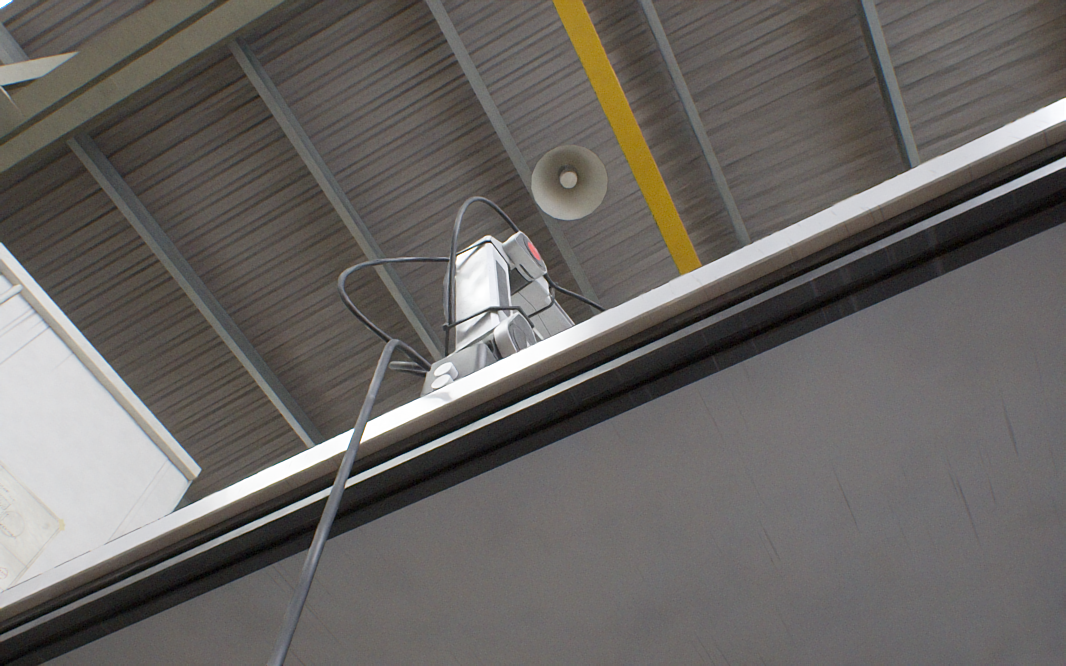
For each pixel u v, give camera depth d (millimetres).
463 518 556
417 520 557
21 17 4389
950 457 531
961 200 435
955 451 529
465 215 5133
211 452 5616
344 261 5158
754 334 456
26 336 2024
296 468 545
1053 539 565
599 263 5384
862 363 497
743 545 568
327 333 5347
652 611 598
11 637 568
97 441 2090
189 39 4012
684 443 526
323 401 5547
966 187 438
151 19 3118
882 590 588
